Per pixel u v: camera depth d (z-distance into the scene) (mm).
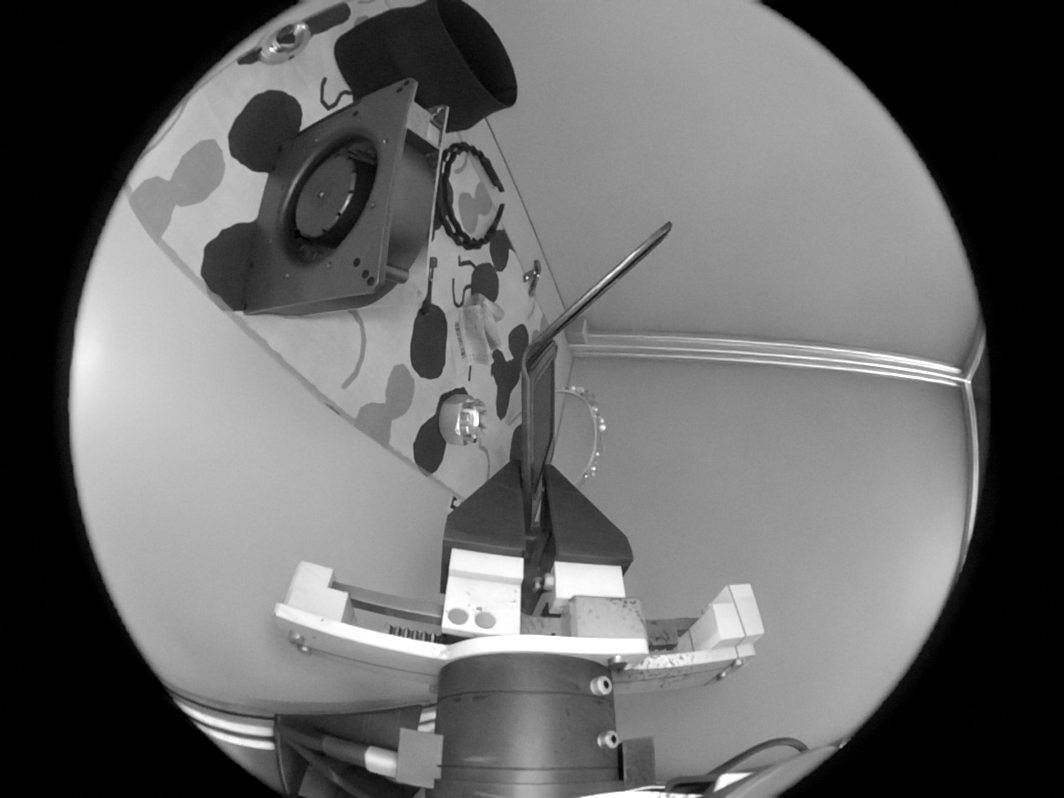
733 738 443
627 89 390
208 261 183
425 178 193
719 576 602
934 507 466
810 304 610
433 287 415
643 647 105
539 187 568
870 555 506
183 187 146
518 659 99
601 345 826
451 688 98
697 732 476
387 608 127
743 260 585
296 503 269
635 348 805
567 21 312
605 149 483
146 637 110
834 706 383
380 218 170
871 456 584
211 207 174
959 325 422
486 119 510
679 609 598
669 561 642
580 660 102
